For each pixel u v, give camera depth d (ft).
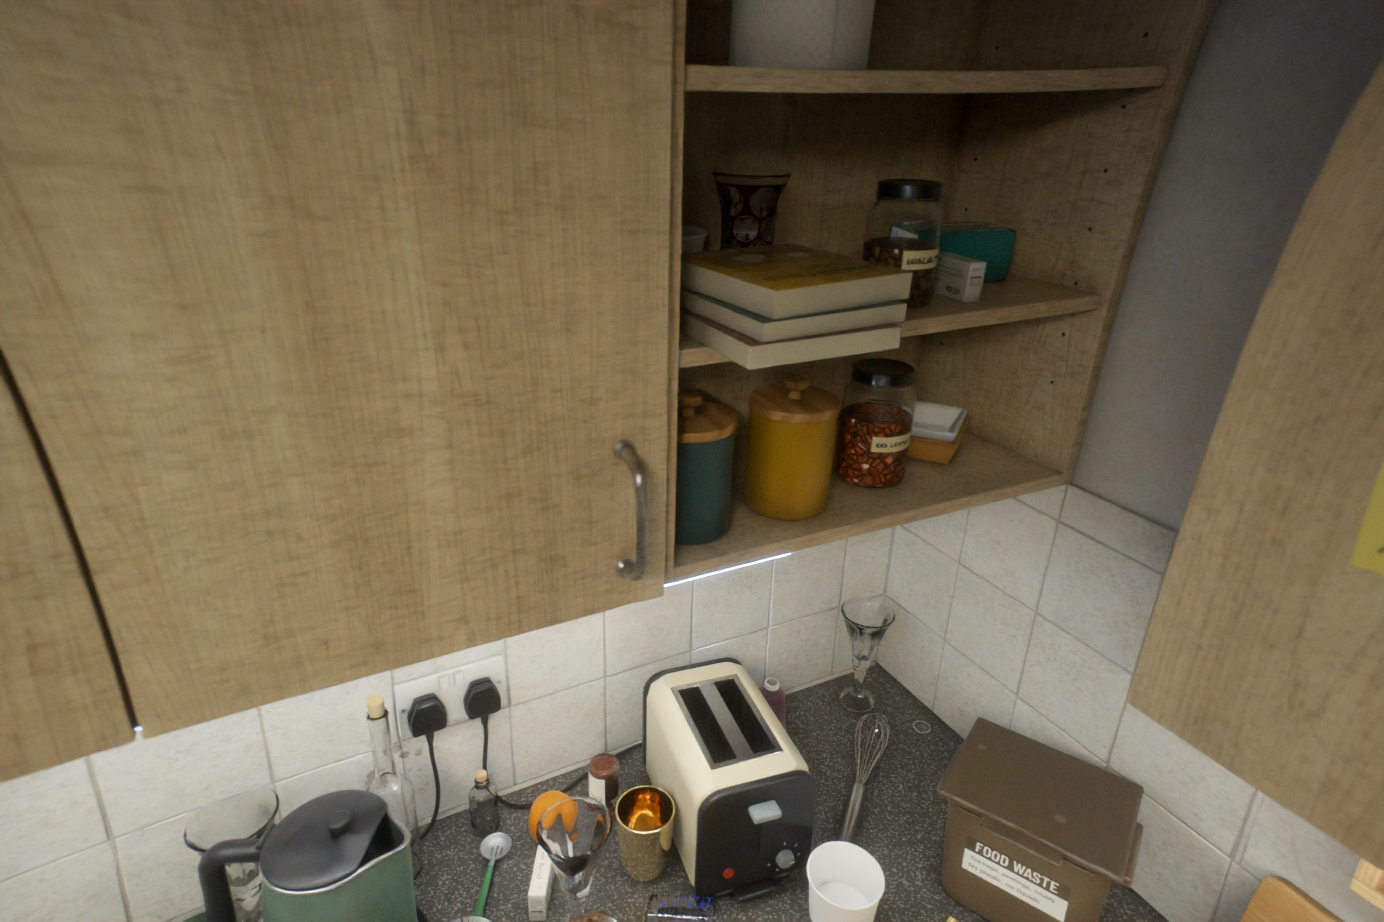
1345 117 2.753
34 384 1.801
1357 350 1.808
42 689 2.044
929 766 4.470
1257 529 2.018
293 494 2.108
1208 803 3.477
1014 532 4.052
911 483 3.554
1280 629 2.024
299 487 2.108
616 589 2.703
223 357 1.920
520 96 1.989
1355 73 2.733
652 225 2.265
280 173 1.834
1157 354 3.304
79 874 3.408
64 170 1.697
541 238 2.139
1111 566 3.622
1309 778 2.054
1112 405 3.504
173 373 1.891
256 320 1.920
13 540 1.897
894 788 4.322
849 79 2.490
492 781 4.175
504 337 2.195
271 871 2.942
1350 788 1.995
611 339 2.340
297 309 1.948
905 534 4.759
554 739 4.259
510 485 2.374
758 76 2.354
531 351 2.244
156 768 3.362
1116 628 3.661
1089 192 3.367
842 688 5.003
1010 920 3.612
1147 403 3.372
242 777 3.541
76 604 1.997
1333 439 1.864
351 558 2.243
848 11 2.507
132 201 1.749
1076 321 3.506
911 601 4.822
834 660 5.065
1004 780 3.591
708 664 4.192
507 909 3.657
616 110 2.104
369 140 1.883
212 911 3.185
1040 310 3.263
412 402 2.151
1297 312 1.877
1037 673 4.096
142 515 1.977
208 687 2.209
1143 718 3.639
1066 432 3.640
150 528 1.996
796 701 4.883
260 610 2.188
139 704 2.150
